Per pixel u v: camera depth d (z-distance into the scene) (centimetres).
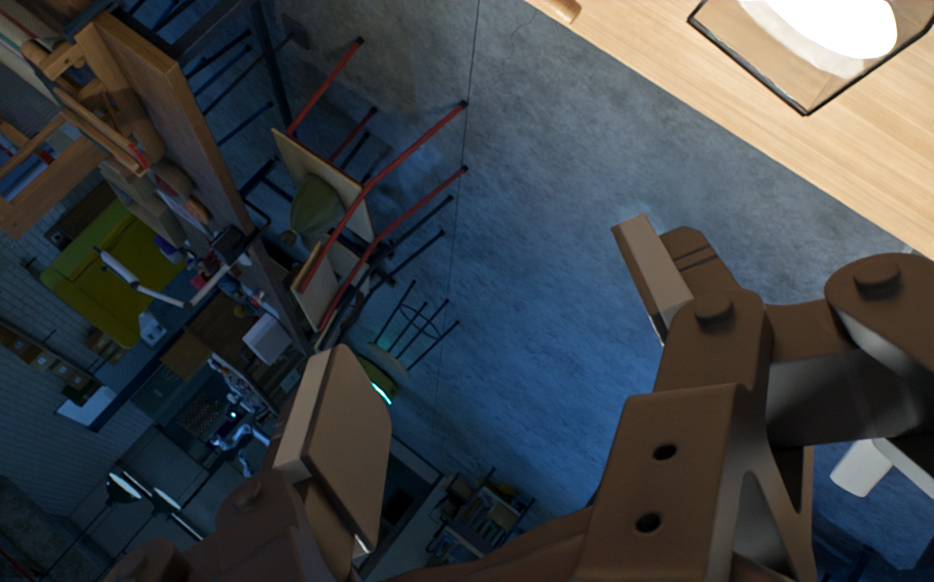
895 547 308.8
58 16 193.4
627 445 8.1
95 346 786.9
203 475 1046.3
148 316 816.1
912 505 272.6
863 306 9.1
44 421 828.7
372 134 322.3
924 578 248.1
